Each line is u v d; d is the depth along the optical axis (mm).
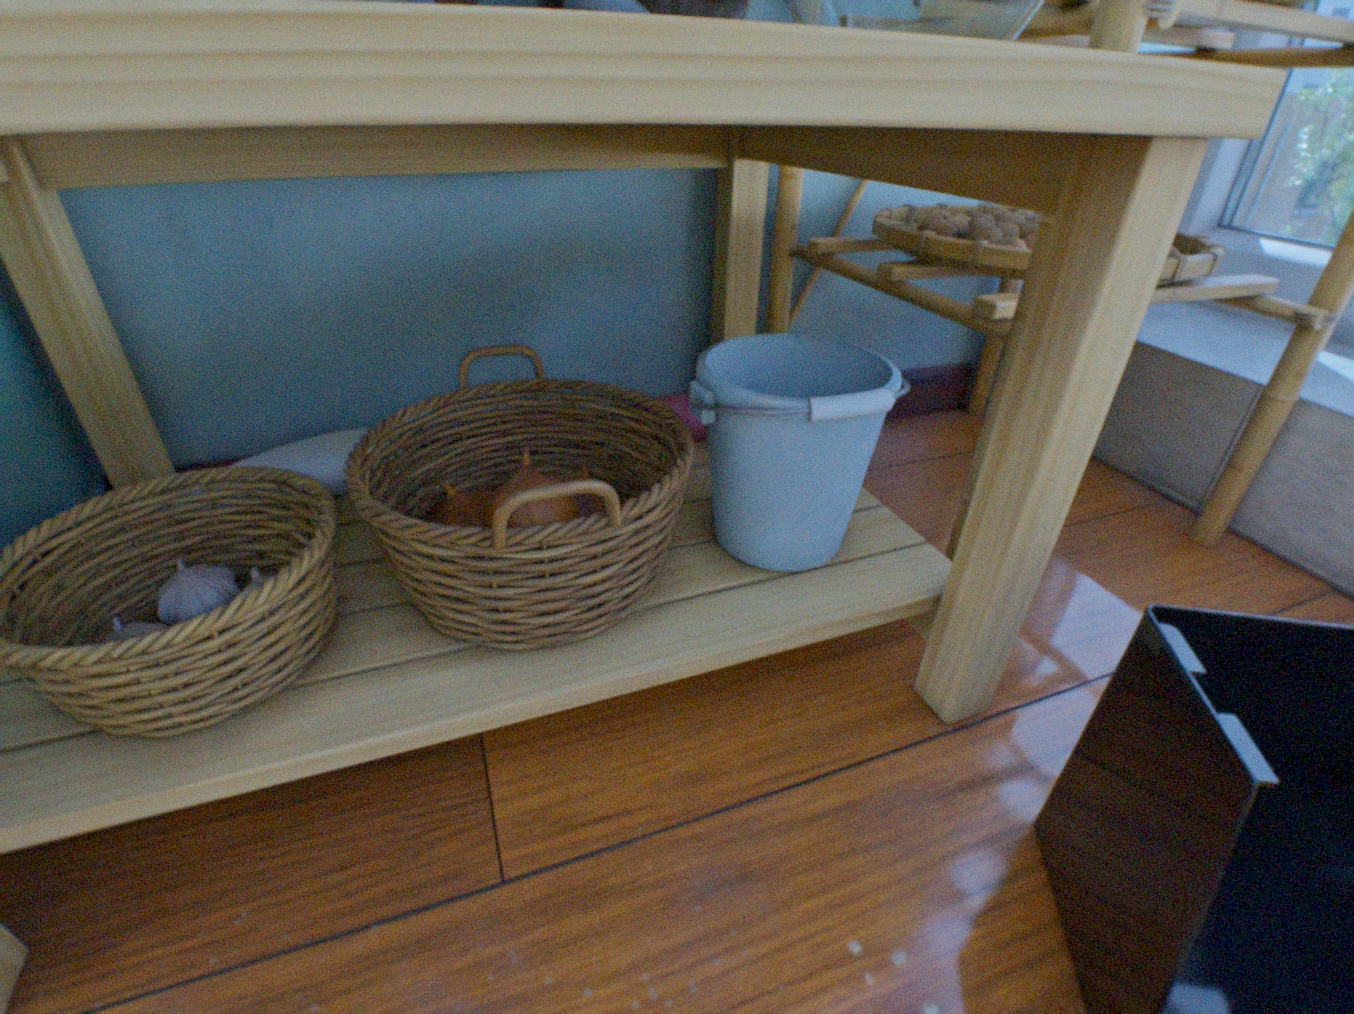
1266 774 260
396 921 398
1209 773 284
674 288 826
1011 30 479
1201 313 982
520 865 431
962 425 1040
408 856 434
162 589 455
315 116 180
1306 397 691
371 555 548
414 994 365
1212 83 278
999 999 366
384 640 462
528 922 400
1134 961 320
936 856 439
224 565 502
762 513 502
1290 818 414
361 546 558
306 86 175
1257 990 363
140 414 650
